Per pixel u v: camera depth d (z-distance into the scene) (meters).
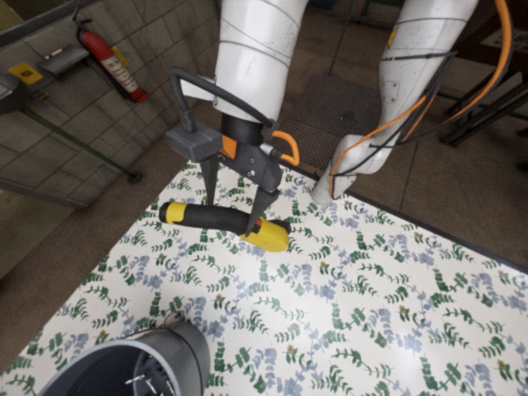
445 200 1.497
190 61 1.823
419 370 0.442
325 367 0.451
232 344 0.478
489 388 0.424
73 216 1.554
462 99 1.772
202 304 0.521
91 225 1.512
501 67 0.212
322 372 0.448
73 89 1.166
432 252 0.561
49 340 0.496
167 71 1.661
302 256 0.569
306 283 0.536
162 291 0.540
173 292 0.538
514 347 0.455
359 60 2.406
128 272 0.567
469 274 0.530
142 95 1.432
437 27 0.215
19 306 1.264
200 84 0.107
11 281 1.339
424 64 0.241
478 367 0.441
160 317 0.511
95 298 0.538
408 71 0.251
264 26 0.115
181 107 0.122
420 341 0.467
